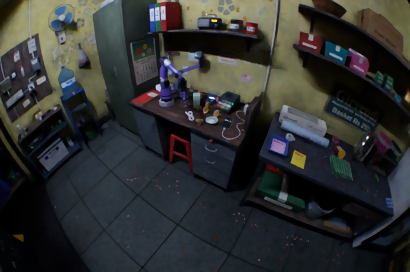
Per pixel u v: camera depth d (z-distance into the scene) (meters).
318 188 1.101
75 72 1.668
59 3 0.803
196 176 1.763
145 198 1.525
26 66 0.875
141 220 1.336
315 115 1.132
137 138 2.232
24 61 0.810
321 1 0.452
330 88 0.922
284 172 1.374
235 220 1.367
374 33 0.314
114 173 1.740
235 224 1.336
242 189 1.632
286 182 1.293
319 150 0.965
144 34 1.337
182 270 1.000
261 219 1.357
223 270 1.002
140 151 2.036
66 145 1.937
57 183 1.499
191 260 1.075
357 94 0.768
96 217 1.281
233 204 1.500
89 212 1.307
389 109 0.580
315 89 1.013
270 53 1.052
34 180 1.411
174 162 1.911
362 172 0.767
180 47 1.480
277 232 1.233
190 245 1.183
